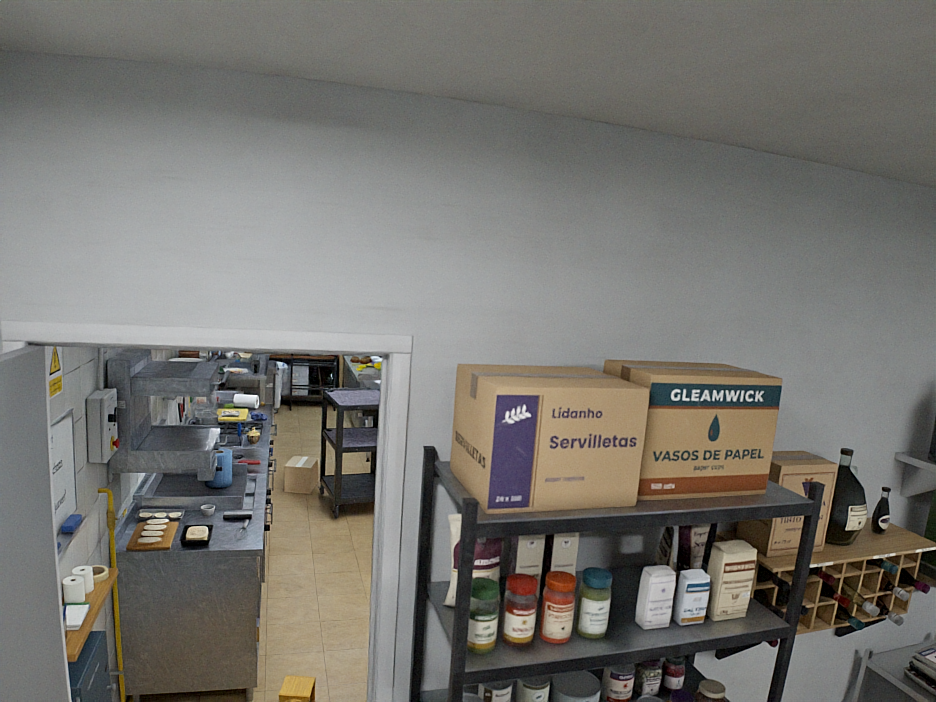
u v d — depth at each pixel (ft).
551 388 4.824
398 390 5.898
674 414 5.313
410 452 6.074
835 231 7.082
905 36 3.264
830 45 3.562
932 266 7.625
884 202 7.233
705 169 6.473
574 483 5.015
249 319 5.470
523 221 6.017
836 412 7.518
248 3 3.670
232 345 5.430
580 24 3.701
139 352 9.777
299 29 4.092
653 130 6.213
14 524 4.499
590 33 3.831
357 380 25.938
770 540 6.579
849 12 3.088
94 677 7.070
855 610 7.459
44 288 4.965
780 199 6.795
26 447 4.707
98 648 7.289
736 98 4.859
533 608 5.208
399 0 3.541
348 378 30.284
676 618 5.761
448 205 5.794
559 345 6.327
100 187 4.966
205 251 5.279
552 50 4.199
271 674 11.335
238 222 5.316
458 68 4.755
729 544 5.867
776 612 6.423
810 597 7.011
